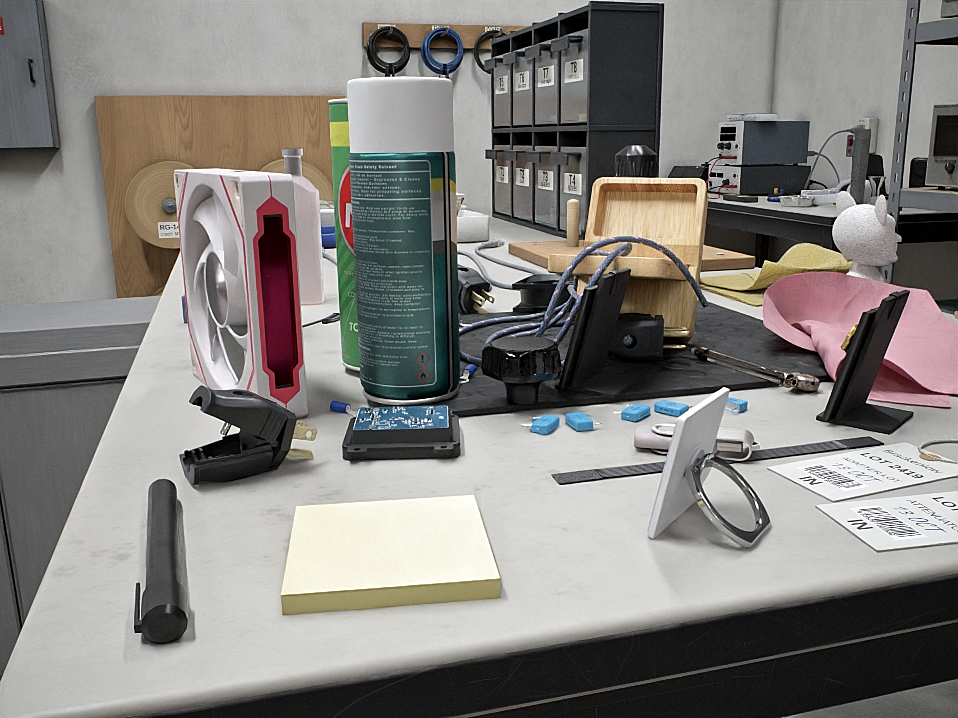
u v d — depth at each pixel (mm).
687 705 366
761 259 3564
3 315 1765
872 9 2926
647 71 1278
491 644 287
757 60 3449
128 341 1684
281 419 423
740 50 3420
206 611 307
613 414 519
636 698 358
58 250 2919
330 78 3028
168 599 288
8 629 1719
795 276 722
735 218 2815
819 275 733
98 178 2901
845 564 335
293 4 2940
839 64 3107
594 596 314
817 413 516
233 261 519
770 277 869
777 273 868
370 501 398
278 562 342
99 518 383
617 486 413
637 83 1278
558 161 1339
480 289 806
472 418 514
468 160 3228
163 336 736
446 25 3074
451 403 528
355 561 325
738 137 2985
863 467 429
